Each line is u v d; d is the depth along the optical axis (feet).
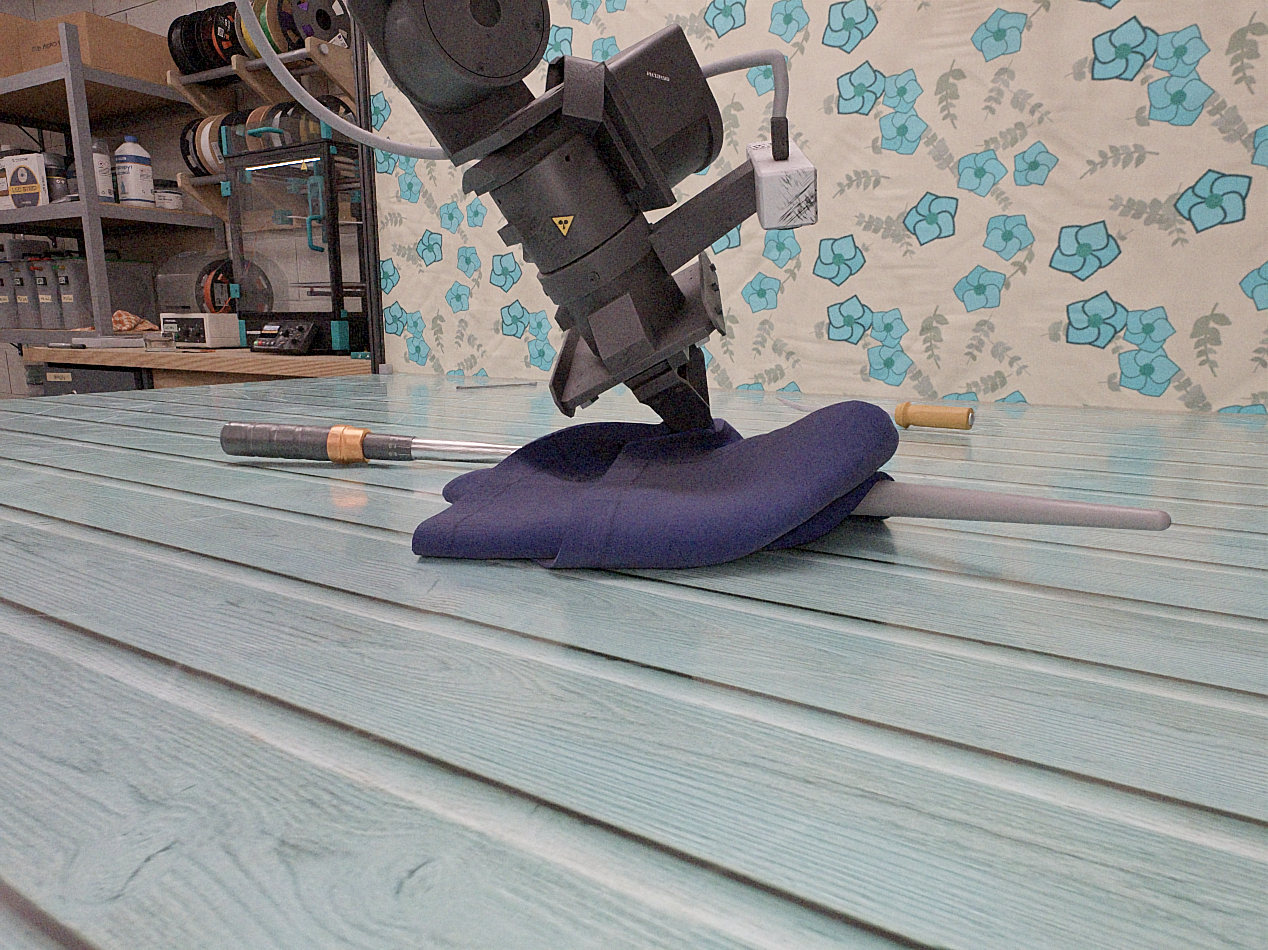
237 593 1.079
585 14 4.090
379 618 0.989
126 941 0.482
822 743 0.700
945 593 1.079
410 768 0.662
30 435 2.497
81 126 8.188
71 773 0.657
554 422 2.812
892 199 3.467
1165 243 3.003
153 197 9.023
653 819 0.595
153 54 8.976
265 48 1.302
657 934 0.485
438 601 1.047
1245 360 2.934
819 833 0.579
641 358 1.295
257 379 6.388
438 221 4.791
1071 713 0.755
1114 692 0.797
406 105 4.783
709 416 1.510
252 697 0.785
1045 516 1.076
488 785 0.638
